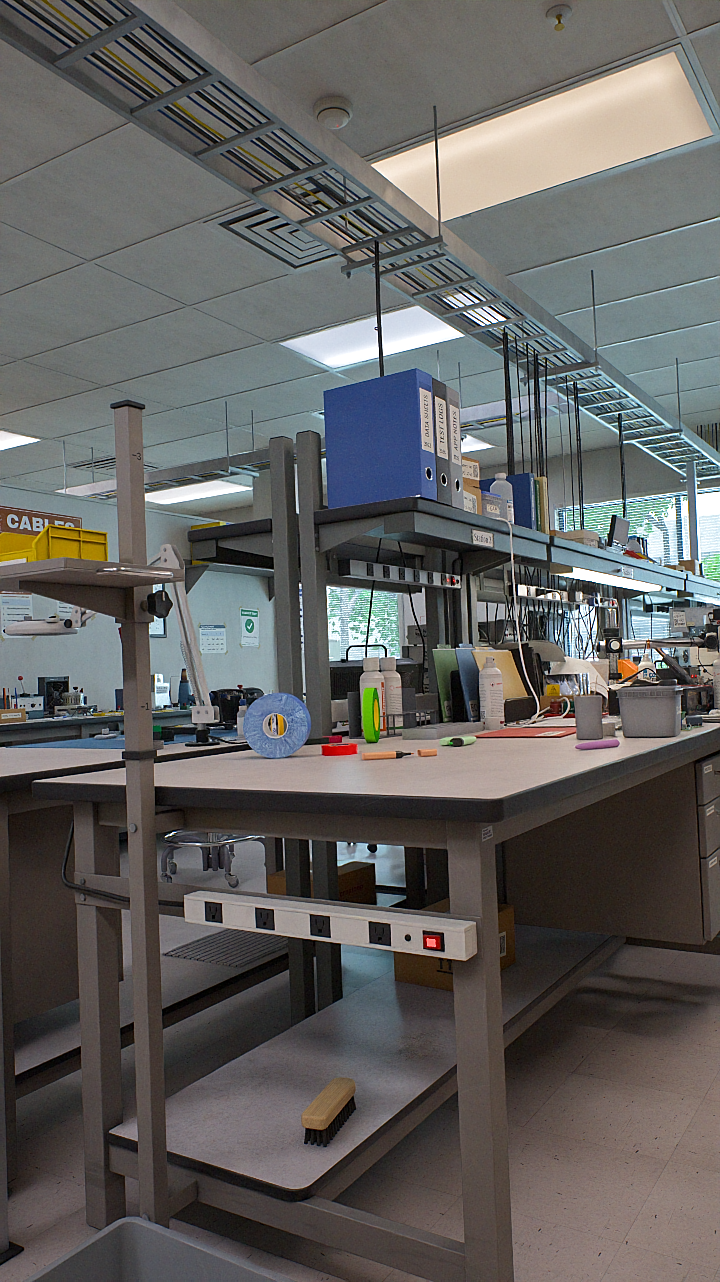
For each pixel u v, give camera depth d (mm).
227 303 4493
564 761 1646
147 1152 1475
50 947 2086
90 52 2039
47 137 3075
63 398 5860
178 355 5183
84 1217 1750
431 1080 1810
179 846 4509
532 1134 1992
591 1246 1601
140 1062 1484
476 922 1274
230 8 2518
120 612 1487
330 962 2446
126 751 1500
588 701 2094
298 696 2535
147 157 3216
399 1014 2166
